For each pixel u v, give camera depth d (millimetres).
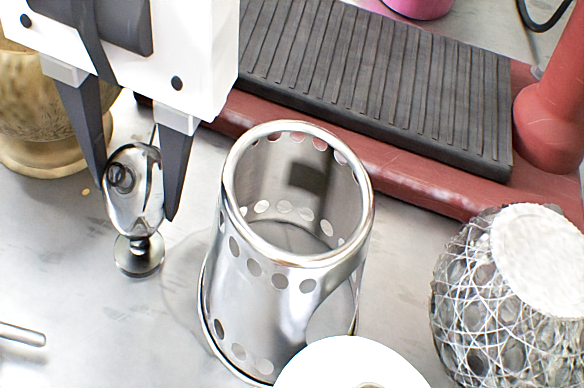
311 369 312
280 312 329
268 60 486
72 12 267
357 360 319
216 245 346
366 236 329
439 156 467
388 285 424
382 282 424
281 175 407
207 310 389
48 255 394
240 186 395
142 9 260
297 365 309
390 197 472
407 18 616
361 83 490
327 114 472
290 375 306
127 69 292
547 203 466
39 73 361
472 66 526
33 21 298
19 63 358
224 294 348
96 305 379
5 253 390
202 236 422
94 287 386
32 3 275
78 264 394
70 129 393
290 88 472
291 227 439
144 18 264
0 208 409
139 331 374
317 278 316
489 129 482
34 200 417
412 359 394
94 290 385
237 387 363
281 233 434
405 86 496
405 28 542
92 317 374
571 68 449
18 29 305
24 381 346
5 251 391
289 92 471
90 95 337
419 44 533
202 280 398
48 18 293
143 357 365
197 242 418
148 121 476
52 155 429
